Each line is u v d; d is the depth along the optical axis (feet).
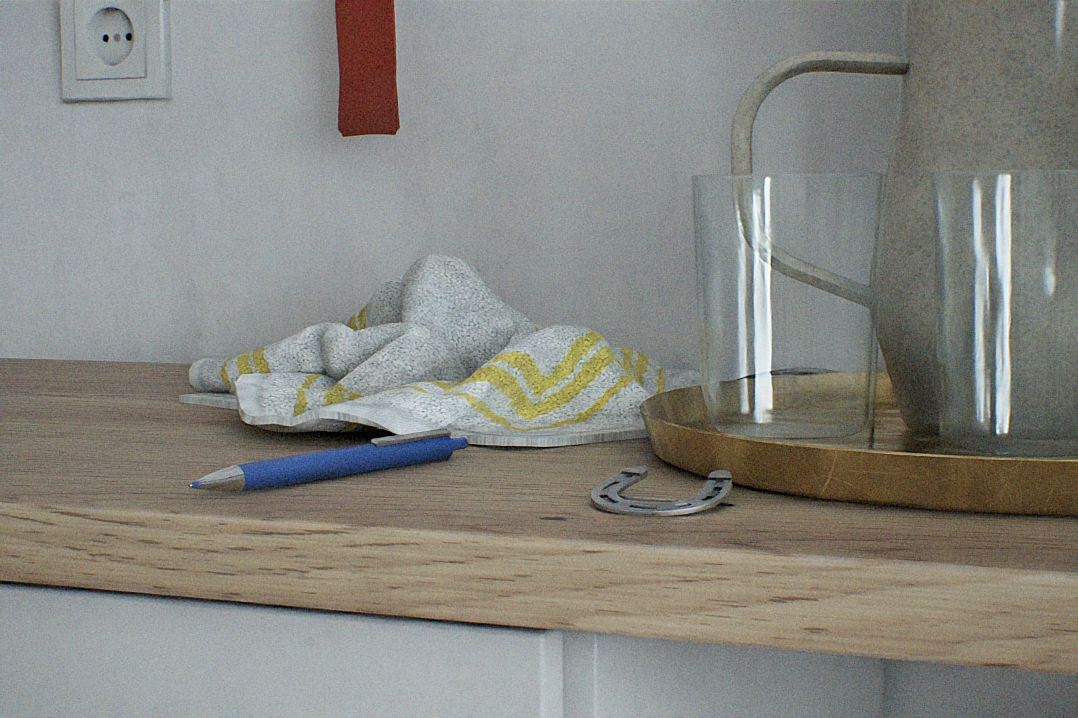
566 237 3.711
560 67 3.685
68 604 2.183
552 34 3.686
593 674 1.998
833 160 3.489
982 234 2.468
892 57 2.590
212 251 4.033
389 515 2.033
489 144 3.758
